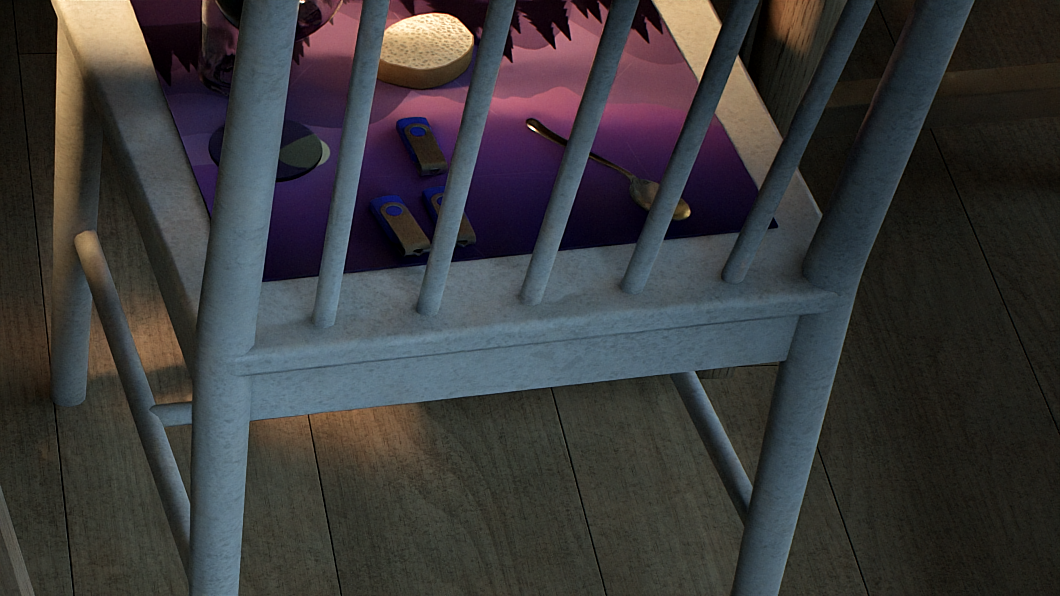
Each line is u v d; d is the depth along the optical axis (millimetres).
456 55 1986
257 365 1817
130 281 2511
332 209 1726
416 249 1873
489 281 1864
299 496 2347
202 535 1928
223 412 1843
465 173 1711
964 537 2347
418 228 1876
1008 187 2643
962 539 2345
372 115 1967
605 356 1892
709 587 2299
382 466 2374
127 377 2140
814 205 1928
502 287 1861
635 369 1908
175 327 1919
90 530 2313
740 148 1964
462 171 1710
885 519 2357
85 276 2285
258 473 2363
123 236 2549
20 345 2452
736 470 2099
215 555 1938
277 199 1905
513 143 1953
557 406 2429
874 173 1778
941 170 2656
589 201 1917
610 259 1883
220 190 1688
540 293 1841
